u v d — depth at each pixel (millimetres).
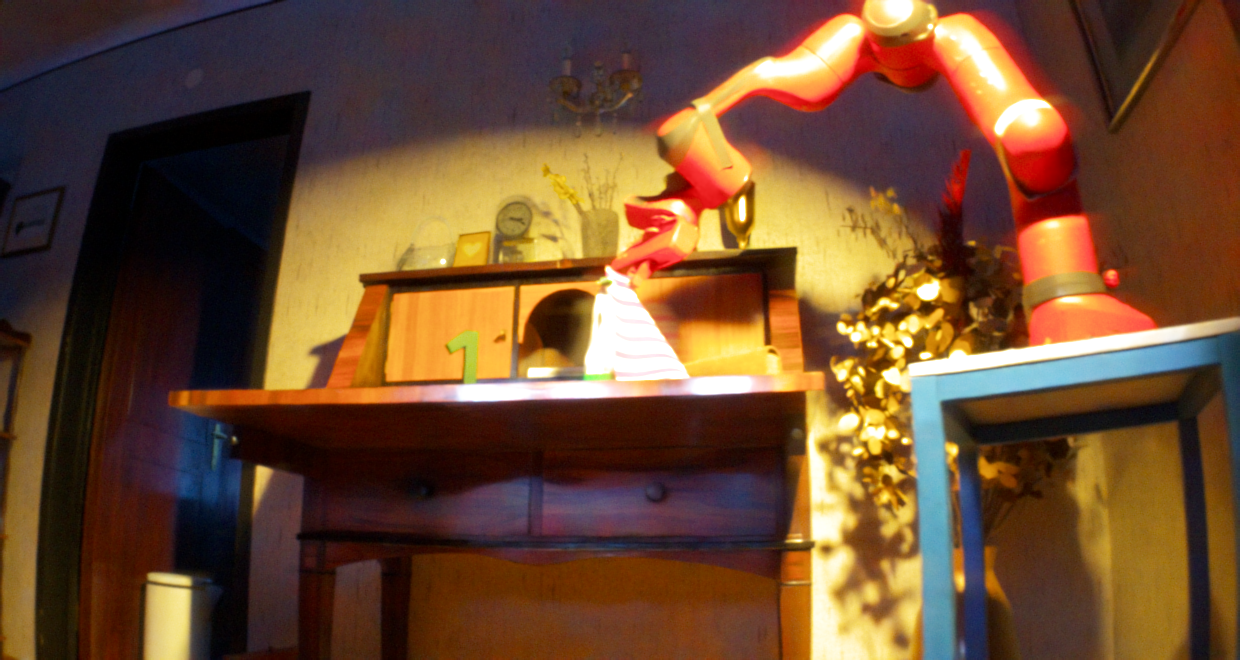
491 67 2435
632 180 2233
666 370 1235
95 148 2709
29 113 2892
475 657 1935
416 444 1536
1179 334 769
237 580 2090
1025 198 1118
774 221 2126
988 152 2075
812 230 2100
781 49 2275
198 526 3168
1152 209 1477
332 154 2451
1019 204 1129
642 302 1840
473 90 2421
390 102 2468
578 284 1883
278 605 2061
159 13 2792
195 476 3179
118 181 2711
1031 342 1041
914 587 1803
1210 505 1250
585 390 1104
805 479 1460
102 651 2409
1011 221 2009
